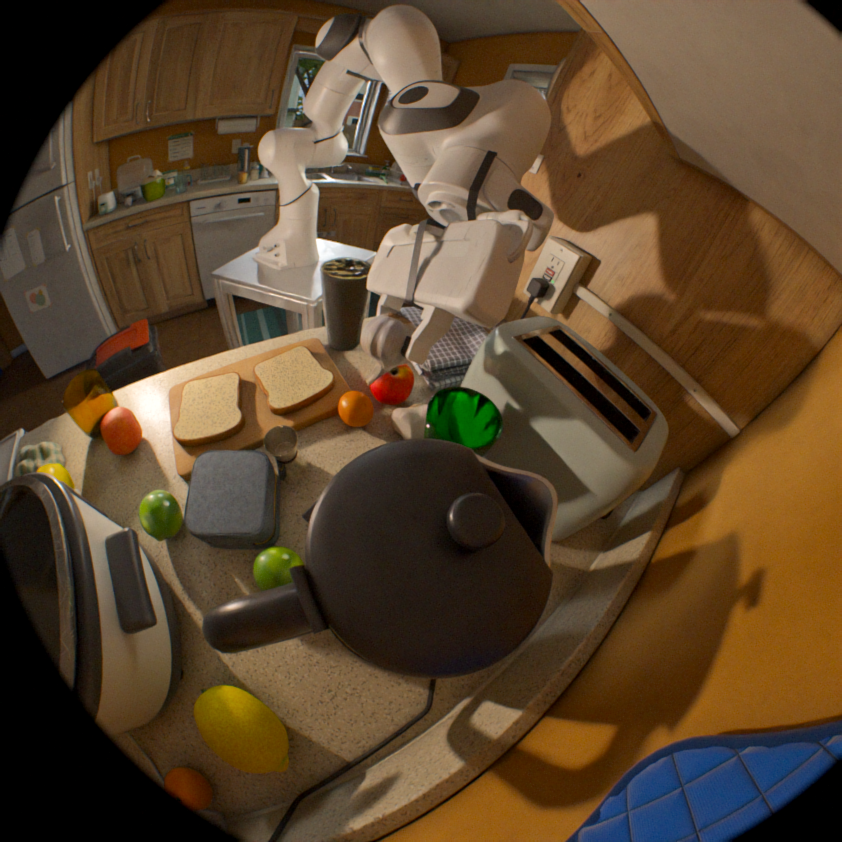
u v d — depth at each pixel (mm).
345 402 344
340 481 116
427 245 226
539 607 105
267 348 407
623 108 271
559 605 294
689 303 334
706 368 342
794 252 197
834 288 168
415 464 134
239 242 1332
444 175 192
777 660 51
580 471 262
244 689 116
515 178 211
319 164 514
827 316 186
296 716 121
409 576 96
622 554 305
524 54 1036
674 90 112
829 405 145
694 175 255
